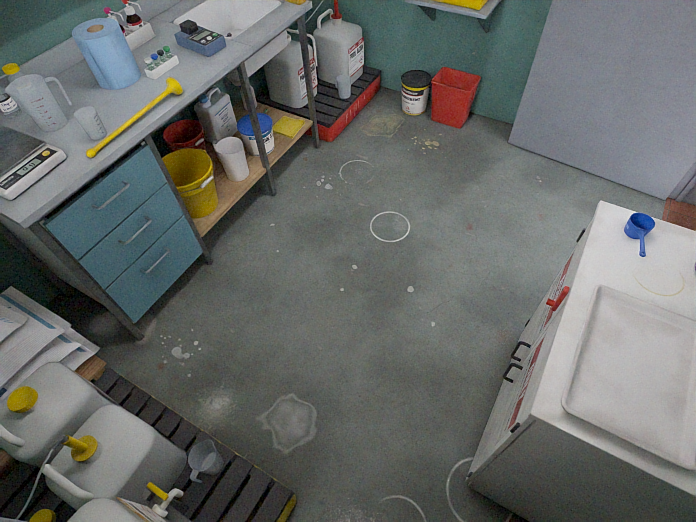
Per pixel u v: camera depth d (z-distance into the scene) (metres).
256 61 2.143
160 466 1.431
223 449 1.627
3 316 1.666
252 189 2.655
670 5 1.878
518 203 2.513
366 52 3.114
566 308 1.087
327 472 1.705
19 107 1.688
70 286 2.274
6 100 1.598
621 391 0.957
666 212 2.435
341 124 2.909
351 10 2.937
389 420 1.815
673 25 1.919
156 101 1.624
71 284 2.100
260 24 2.020
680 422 0.915
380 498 1.646
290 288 2.220
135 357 2.023
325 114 2.852
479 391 1.874
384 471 1.701
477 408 1.832
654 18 1.941
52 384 1.438
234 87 2.787
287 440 1.781
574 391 0.961
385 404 1.855
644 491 0.952
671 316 1.040
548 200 2.518
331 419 1.825
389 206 2.533
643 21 1.971
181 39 1.880
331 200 2.578
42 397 1.402
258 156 2.492
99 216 1.591
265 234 2.439
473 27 2.613
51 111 1.665
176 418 1.701
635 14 1.970
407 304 2.141
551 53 2.291
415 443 1.758
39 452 1.353
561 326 1.058
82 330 2.117
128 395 1.774
